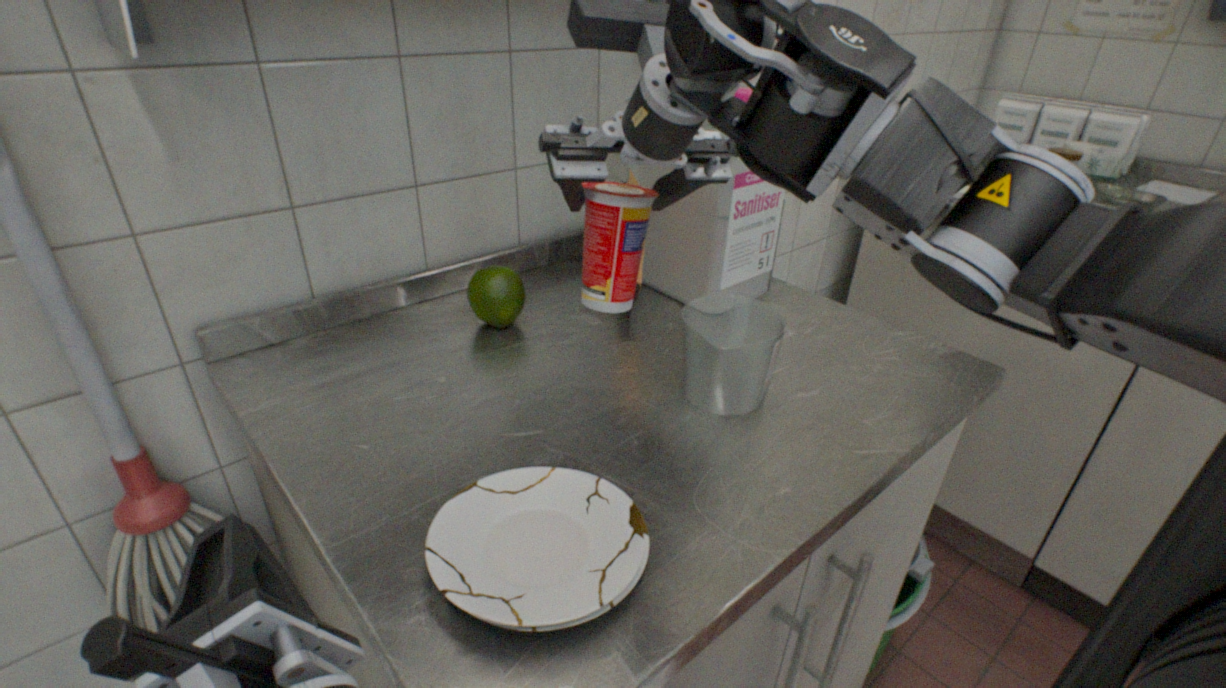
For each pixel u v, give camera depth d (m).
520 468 0.537
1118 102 1.609
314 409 0.639
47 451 0.652
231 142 0.650
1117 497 1.304
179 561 0.707
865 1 1.280
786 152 0.397
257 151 0.669
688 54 0.398
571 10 0.462
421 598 0.451
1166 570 0.127
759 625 0.578
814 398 0.687
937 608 1.532
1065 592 1.512
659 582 0.470
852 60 0.346
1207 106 1.491
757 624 0.573
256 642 0.241
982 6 1.624
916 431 0.642
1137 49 1.551
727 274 0.823
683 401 0.674
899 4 1.366
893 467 0.596
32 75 0.535
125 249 0.627
